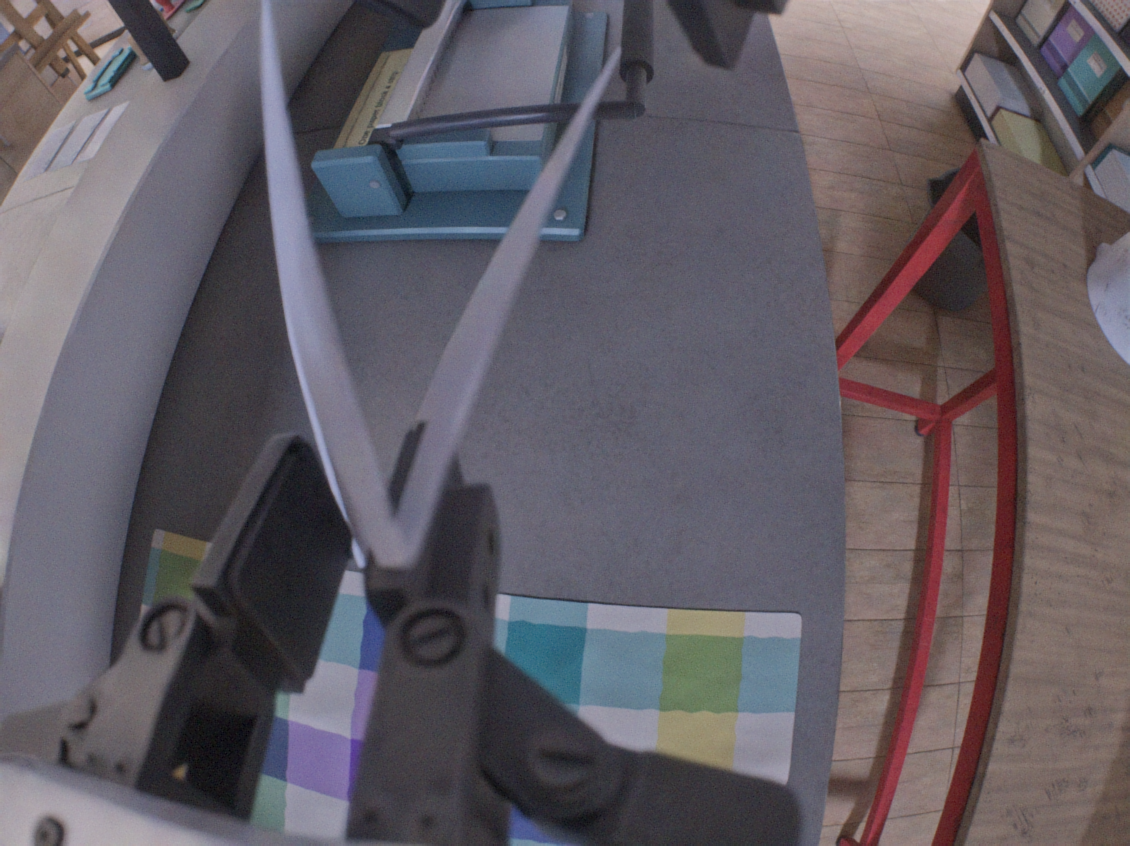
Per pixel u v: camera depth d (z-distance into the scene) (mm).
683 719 292
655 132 438
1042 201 454
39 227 505
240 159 446
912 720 901
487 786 65
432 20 99
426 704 54
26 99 1136
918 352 1305
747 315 374
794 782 273
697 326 374
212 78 374
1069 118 1024
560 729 55
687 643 307
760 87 455
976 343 1301
